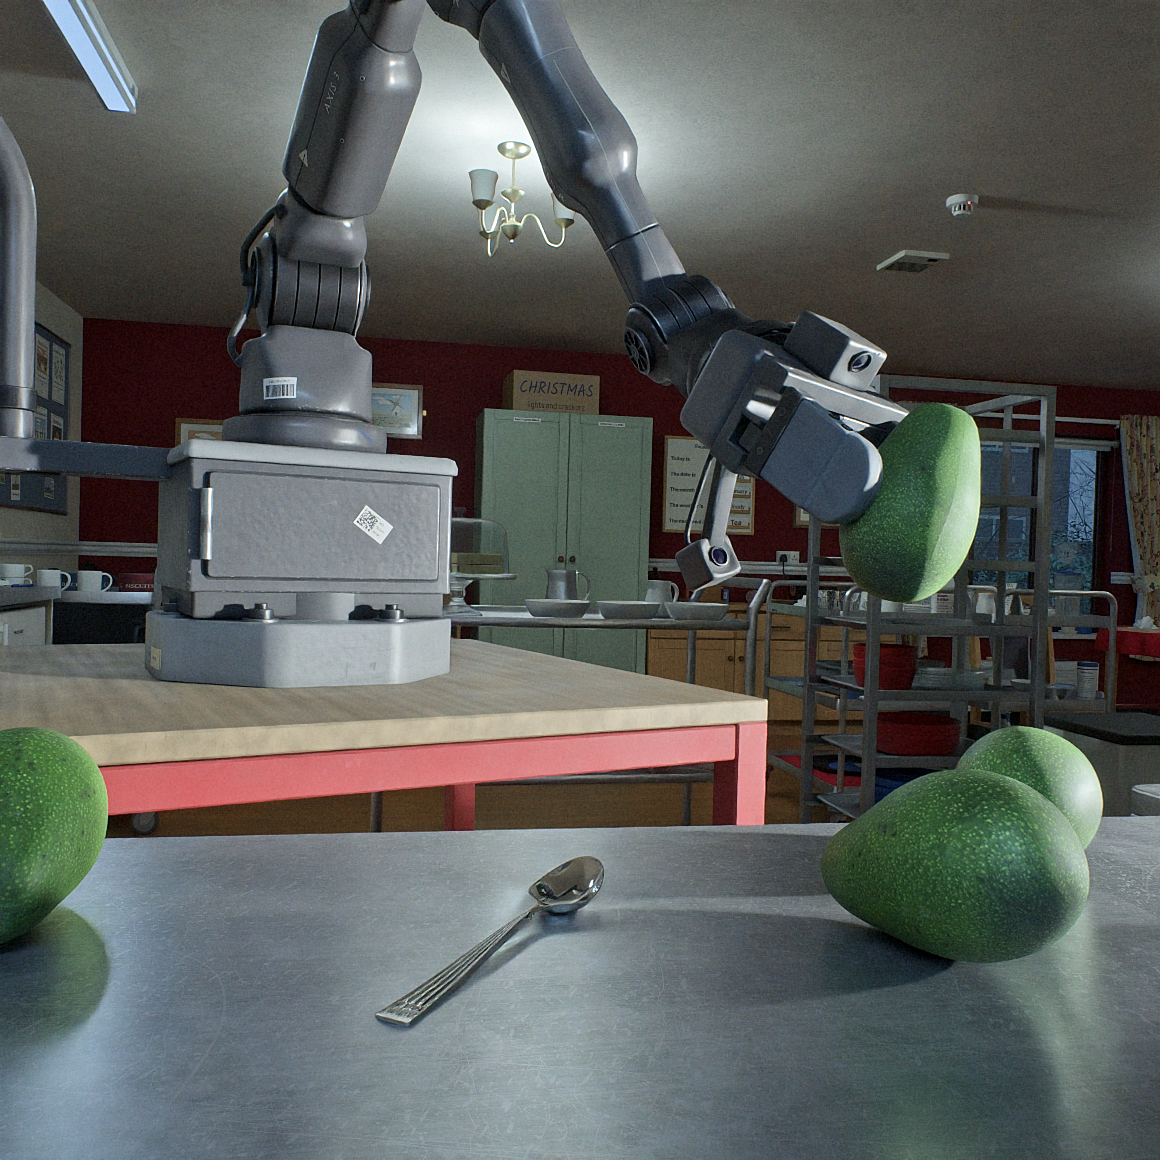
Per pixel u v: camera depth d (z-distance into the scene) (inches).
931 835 11.88
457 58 105.94
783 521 263.70
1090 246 160.56
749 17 96.37
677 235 161.05
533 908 13.26
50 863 12.03
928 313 205.31
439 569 32.13
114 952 12.08
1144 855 17.59
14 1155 8.01
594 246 167.91
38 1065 9.41
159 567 33.41
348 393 31.54
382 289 199.02
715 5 94.48
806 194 141.71
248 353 31.35
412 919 13.47
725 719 28.16
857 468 16.54
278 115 121.04
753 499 261.28
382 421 243.70
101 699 25.25
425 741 23.86
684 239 162.93
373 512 30.85
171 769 21.18
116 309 222.24
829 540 266.22
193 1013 10.56
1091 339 223.81
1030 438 97.97
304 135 28.07
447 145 128.42
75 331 225.53
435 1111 8.83
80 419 230.95
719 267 177.73
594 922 13.55
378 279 191.87
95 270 191.34
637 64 106.10
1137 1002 11.51
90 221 162.57
